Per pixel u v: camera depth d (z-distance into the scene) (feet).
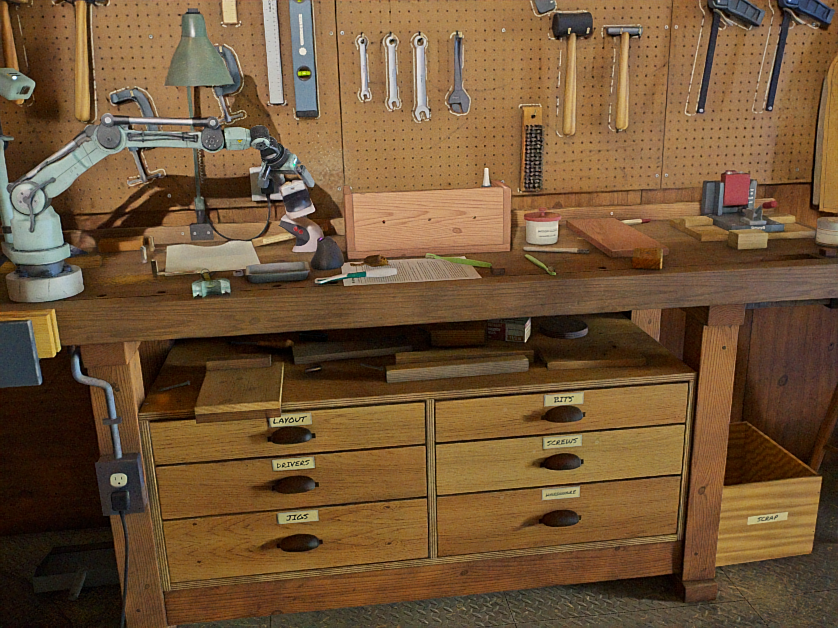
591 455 6.199
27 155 6.787
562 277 5.608
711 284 5.717
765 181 7.734
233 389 5.848
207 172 7.022
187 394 5.929
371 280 5.635
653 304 5.702
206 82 5.278
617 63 7.220
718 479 6.397
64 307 5.171
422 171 7.269
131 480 5.594
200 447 5.753
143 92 6.765
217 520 5.937
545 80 7.179
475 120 7.199
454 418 5.953
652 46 7.218
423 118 7.133
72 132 6.782
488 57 7.056
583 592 6.802
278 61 6.785
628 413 6.135
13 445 7.583
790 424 8.661
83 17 6.435
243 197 7.125
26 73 6.604
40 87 6.649
